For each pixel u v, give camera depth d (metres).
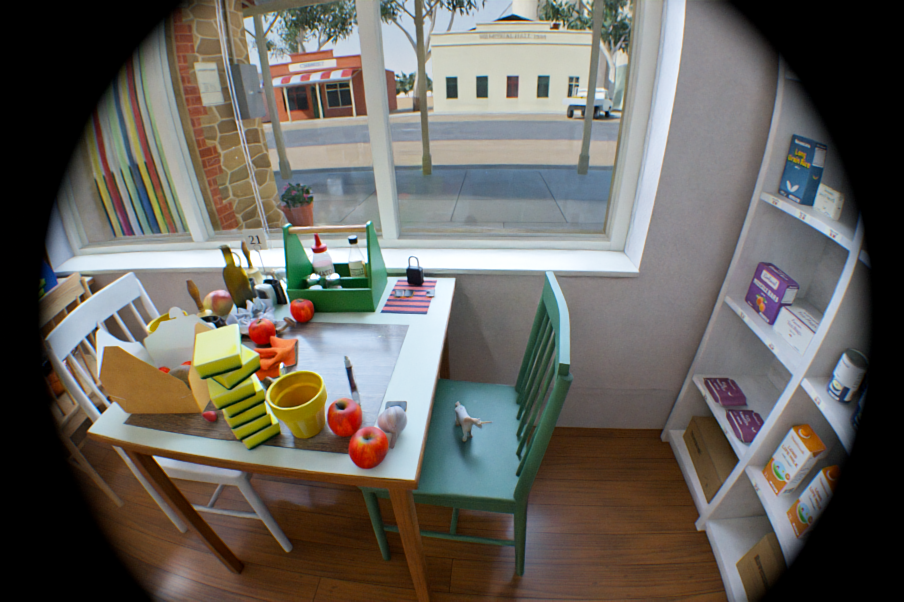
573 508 1.273
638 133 1.094
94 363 1.311
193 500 1.298
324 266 1.091
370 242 0.990
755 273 1.017
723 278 1.159
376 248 1.053
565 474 1.395
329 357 0.865
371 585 1.069
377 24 1.017
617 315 1.276
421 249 1.363
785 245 0.994
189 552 1.121
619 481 1.354
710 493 1.153
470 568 1.112
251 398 0.594
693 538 1.137
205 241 1.447
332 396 0.753
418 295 1.112
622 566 1.086
